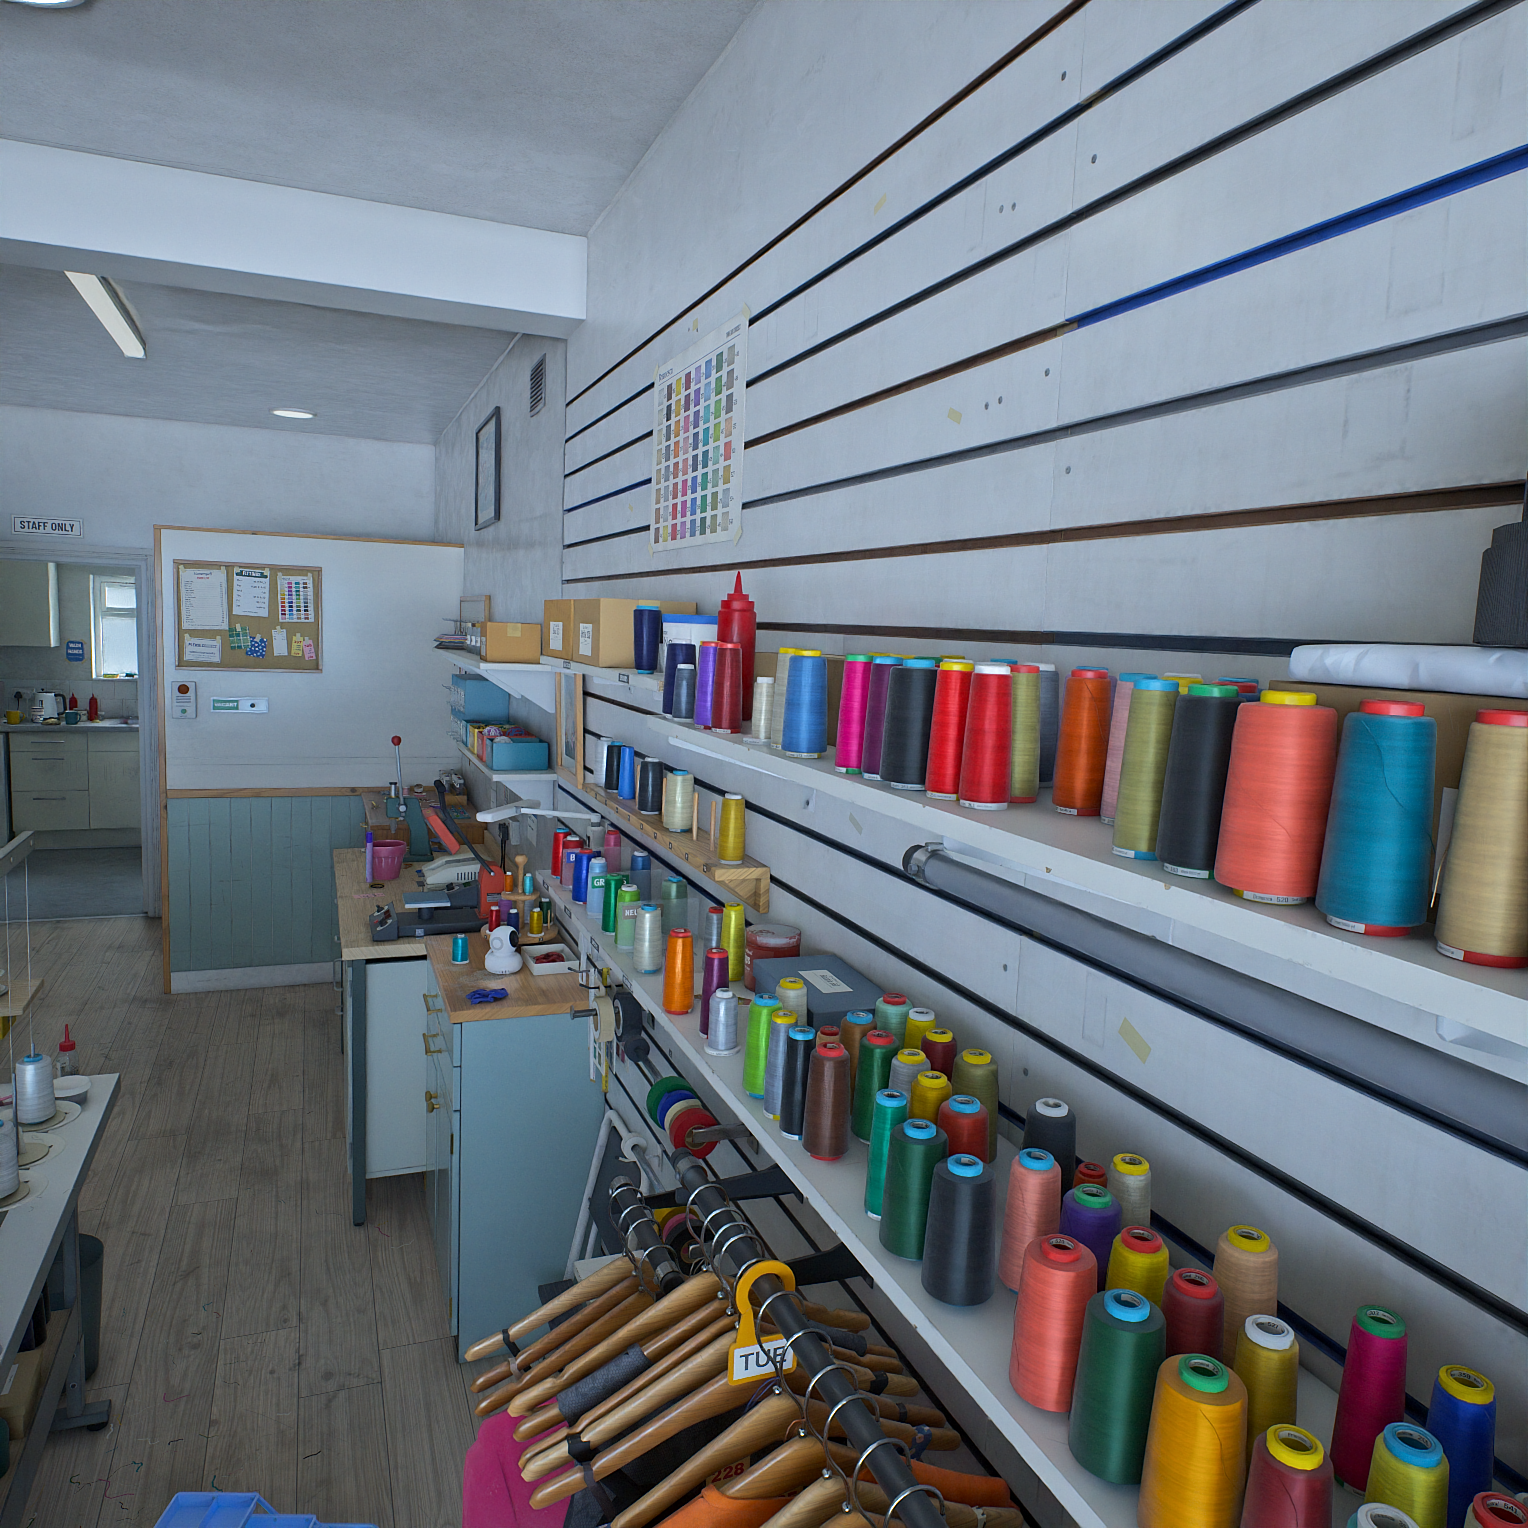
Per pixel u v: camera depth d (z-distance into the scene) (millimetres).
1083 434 1082
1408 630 762
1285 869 593
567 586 3263
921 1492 837
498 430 4483
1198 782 655
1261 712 596
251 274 2743
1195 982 614
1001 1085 1216
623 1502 1154
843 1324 1366
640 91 2164
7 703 8531
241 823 5381
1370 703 547
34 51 2108
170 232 2654
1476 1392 645
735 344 1956
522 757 3516
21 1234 1895
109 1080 2513
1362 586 795
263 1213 3464
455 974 2970
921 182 1364
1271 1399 686
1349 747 550
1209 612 931
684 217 2226
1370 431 788
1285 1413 687
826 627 1658
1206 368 932
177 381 5227
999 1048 1219
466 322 3110
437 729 5663
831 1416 923
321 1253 3263
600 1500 1099
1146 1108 1005
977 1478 1101
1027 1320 778
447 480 6269
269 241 2731
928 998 1359
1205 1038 938
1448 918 513
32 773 8153
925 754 967
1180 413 961
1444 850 569
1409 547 761
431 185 2687
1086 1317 724
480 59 2066
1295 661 649
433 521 6942
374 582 5468
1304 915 583
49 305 3953
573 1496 1214
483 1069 2738
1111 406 1043
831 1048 1148
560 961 3081
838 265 1614
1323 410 825
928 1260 901
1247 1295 792
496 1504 1413
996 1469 1229
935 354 1336
